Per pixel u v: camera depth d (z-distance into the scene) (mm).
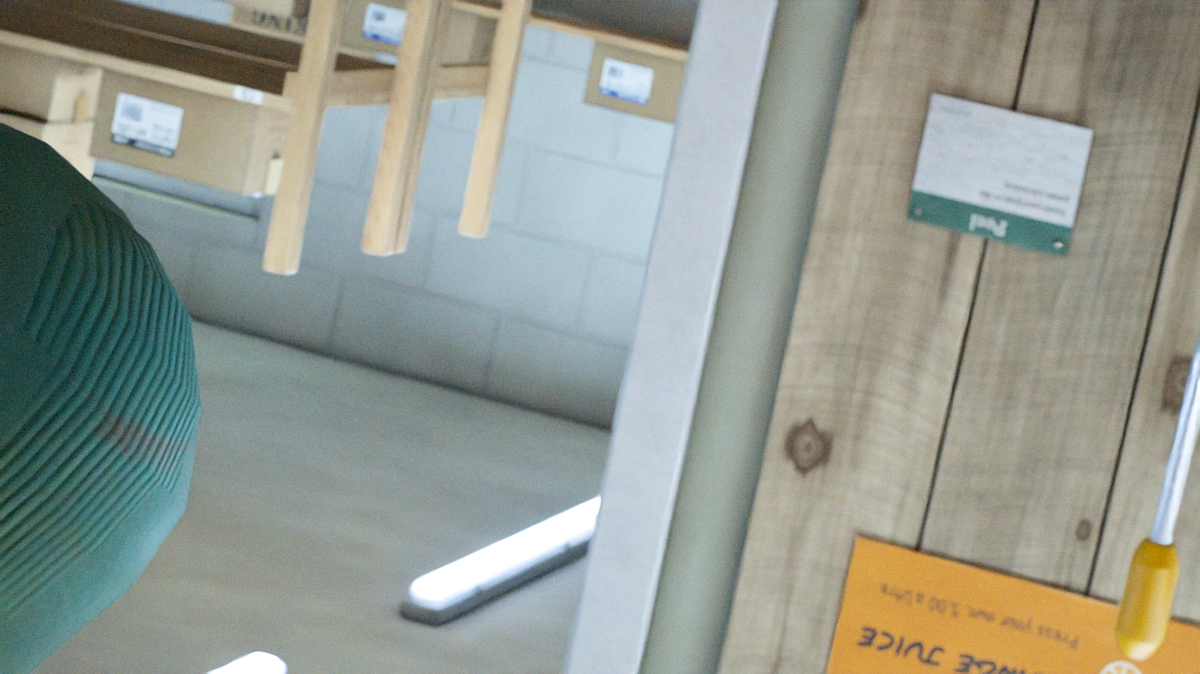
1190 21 2412
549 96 8260
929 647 2523
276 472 7059
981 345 2489
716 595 2603
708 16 2540
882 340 2514
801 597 2557
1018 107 2461
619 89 7916
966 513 2506
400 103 5757
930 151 2484
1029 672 2499
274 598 6027
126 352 93
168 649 5554
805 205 2547
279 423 7567
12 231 92
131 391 93
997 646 2506
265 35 6385
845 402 2529
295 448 7336
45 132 5552
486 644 6013
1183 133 2422
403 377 8441
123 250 94
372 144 8431
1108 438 2464
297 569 6273
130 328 93
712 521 2598
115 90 5496
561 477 7613
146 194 8661
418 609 6068
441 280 8406
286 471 7089
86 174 5750
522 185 8312
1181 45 2416
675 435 2584
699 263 2563
